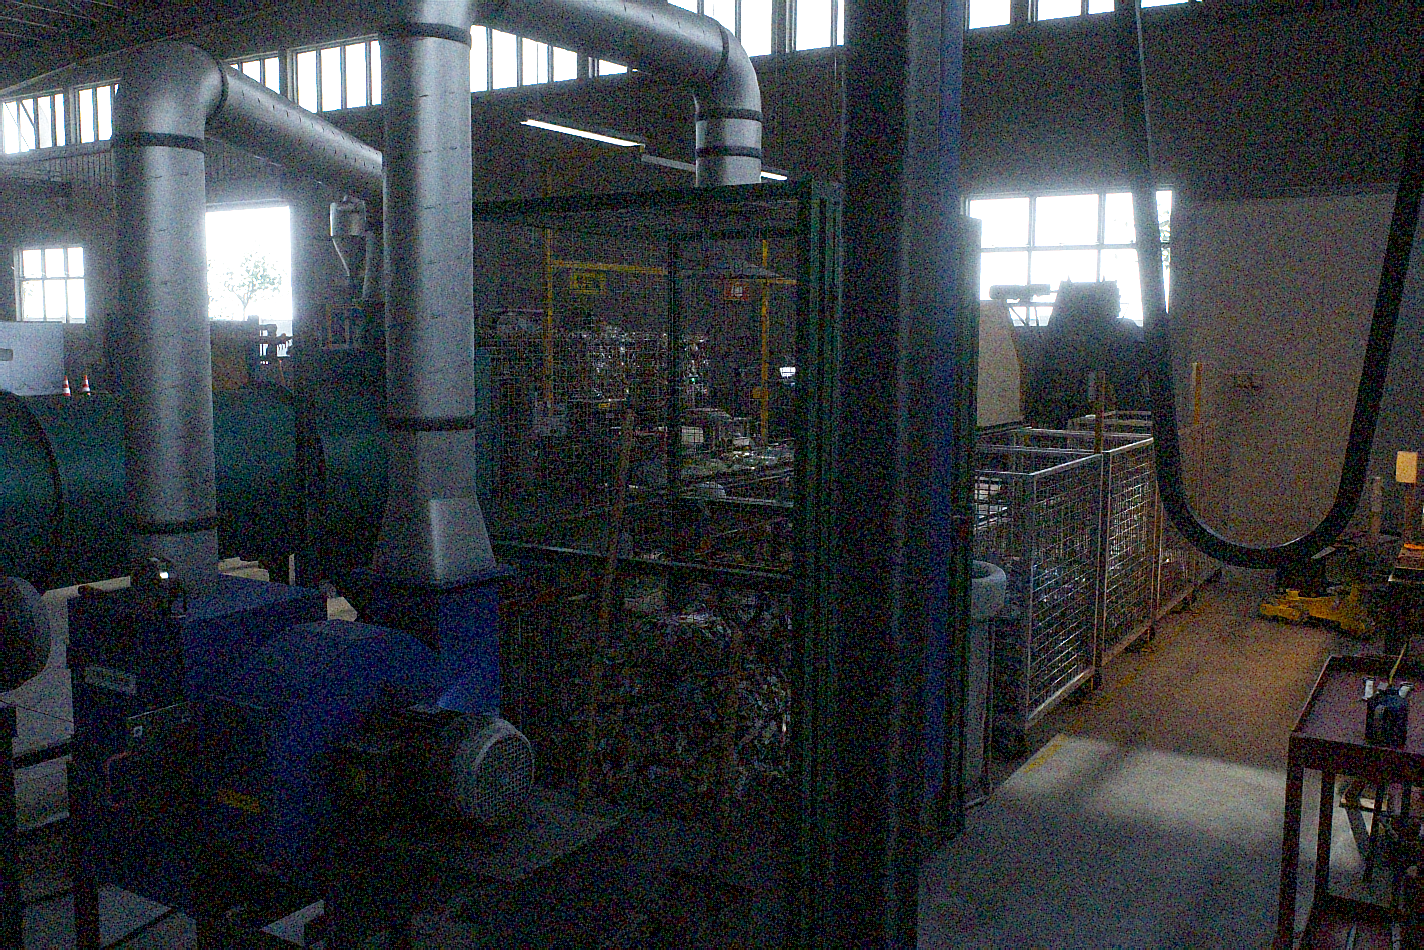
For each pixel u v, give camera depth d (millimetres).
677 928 3249
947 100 658
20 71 30041
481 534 2933
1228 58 16186
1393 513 9081
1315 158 15754
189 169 2901
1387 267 657
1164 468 727
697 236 4586
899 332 633
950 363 685
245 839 2491
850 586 660
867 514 651
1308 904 3712
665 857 3487
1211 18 16108
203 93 2956
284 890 2732
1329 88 15601
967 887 3818
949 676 4090
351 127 24672
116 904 3662
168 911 3589
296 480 4092
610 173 21488
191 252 2919
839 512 660
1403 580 5470
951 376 687
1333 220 9121
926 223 644
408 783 2523
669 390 4682
